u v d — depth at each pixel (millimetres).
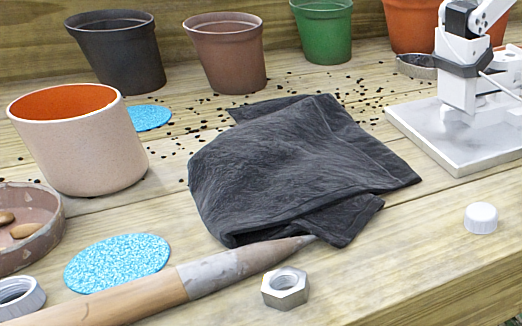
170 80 641
